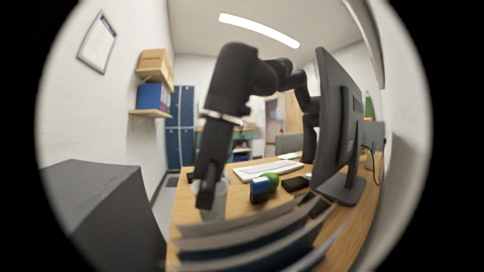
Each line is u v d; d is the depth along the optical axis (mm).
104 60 323
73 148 171
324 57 162
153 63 824
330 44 1573
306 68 2688
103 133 416
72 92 151
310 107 515
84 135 253
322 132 187
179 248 77
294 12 1095
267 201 299
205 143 156
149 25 727
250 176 449
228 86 161
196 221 214
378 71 220
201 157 156
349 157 226
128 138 738
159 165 1565
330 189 266
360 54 1124
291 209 170
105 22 189
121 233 88
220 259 94
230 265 61
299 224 133
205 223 100
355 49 1193
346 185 240
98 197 78
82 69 180
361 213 123
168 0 825
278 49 2270
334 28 1093
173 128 2003
